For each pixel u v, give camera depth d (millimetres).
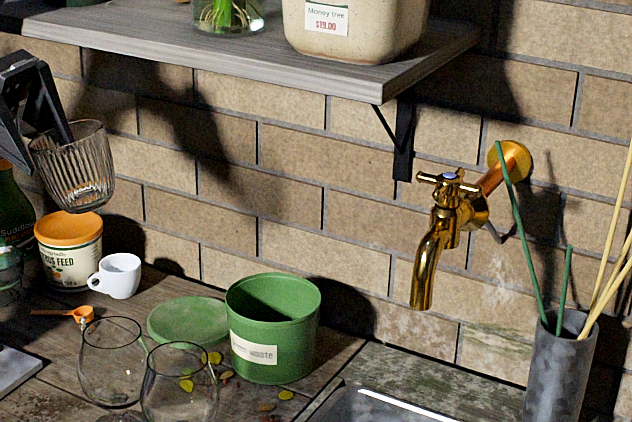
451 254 1190
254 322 1125
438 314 1244
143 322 1299
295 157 1255
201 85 1293
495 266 1160
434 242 893
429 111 1124
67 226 1358
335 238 1282
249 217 1341
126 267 1379
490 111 1089
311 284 1208
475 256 1170
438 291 1220
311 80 867
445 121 1118
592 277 1096
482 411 1130
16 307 1327
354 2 842
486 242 1153
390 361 1225
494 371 1225
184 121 1334
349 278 1292
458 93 1095
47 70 1000
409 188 1184
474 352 1230
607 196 1054
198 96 1309
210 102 1296
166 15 1045
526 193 1101
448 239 909
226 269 1405
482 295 1187
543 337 1028
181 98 1321
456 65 1082
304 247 1312
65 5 1081
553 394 1046
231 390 1163
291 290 1234
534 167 1080
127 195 1455
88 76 1400
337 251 1284
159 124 1361
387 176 1191
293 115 1232
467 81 1083
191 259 1438
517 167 1080
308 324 1148
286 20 895
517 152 1072
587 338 1011
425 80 1111
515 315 1172
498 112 1084
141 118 1383
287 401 1145
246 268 1382
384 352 1243
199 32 979
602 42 980
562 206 1089
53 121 1010
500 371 1220
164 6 1084
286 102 1230
